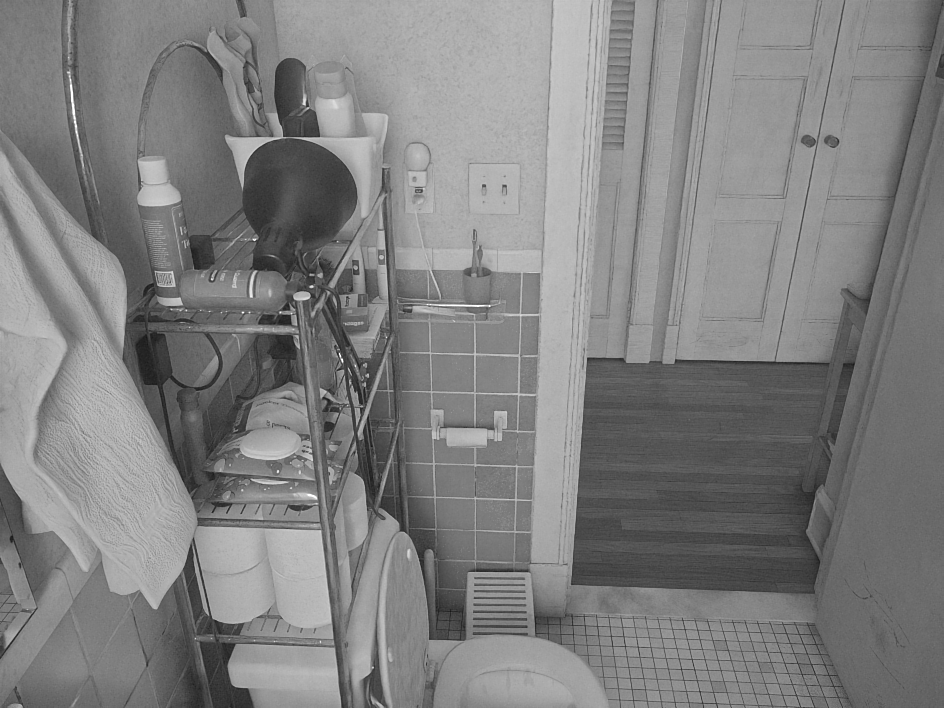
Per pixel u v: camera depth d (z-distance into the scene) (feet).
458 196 5.870
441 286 6.178
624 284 11.849
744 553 8.446
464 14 5.299
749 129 10.753
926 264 5.618
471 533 7.285
